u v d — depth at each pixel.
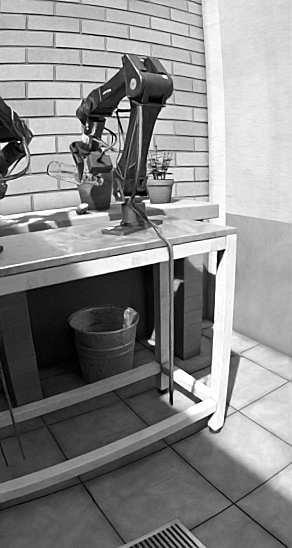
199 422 1.163
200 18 1.522
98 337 1.295
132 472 0.953
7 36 1.118
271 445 1.018
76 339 1.356
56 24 1.198
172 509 0.814
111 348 1.324
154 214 1.259
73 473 0.811
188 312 1.510
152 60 0.766
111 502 0.843
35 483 0.754
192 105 1.628
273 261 1.532
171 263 0.769
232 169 1.633
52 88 1.274
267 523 0.733
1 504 0.810
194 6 1.486
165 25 1.439
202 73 1.612
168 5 1.416
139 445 0.912
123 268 0.755
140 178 0.885
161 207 1.300
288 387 1.313
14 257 0.680
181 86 1.570
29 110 1.254
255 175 1.522
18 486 0.735
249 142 1.506
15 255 0.696
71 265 0.688
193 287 1.491
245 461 0.965
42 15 1.160
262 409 1.200
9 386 1.274
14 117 0.883
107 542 0.714
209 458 0.993
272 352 1.588
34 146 1.304
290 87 1.246
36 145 1.307
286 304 1.508
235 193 1.650
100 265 0.723
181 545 0.698
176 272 1.491
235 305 1.793
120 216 1.191
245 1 1.280
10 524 0.747
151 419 1.192
